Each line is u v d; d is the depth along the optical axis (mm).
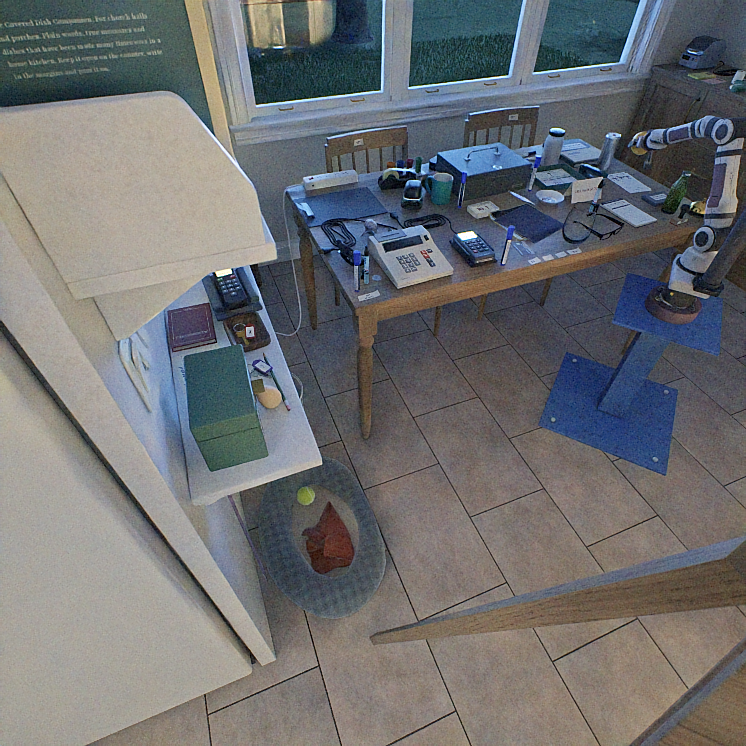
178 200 439
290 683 1377
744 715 179
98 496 560
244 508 1756
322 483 1727
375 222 1646
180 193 436
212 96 462
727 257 1376
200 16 417
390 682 1381
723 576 243
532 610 442
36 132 365
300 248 2084
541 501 1785
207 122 451
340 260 1562
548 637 1466
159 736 1291
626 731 1306
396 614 1508
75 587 671
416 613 1511
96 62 391
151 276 481
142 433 590
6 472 478
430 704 1345
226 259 499
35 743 1045
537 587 1569
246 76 2195
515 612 476
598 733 1302
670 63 2847
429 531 1700
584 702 1351
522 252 1603
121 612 774
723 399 2141
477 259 1518
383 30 2287
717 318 1650
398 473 1863
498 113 2214
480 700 1352
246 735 1294
